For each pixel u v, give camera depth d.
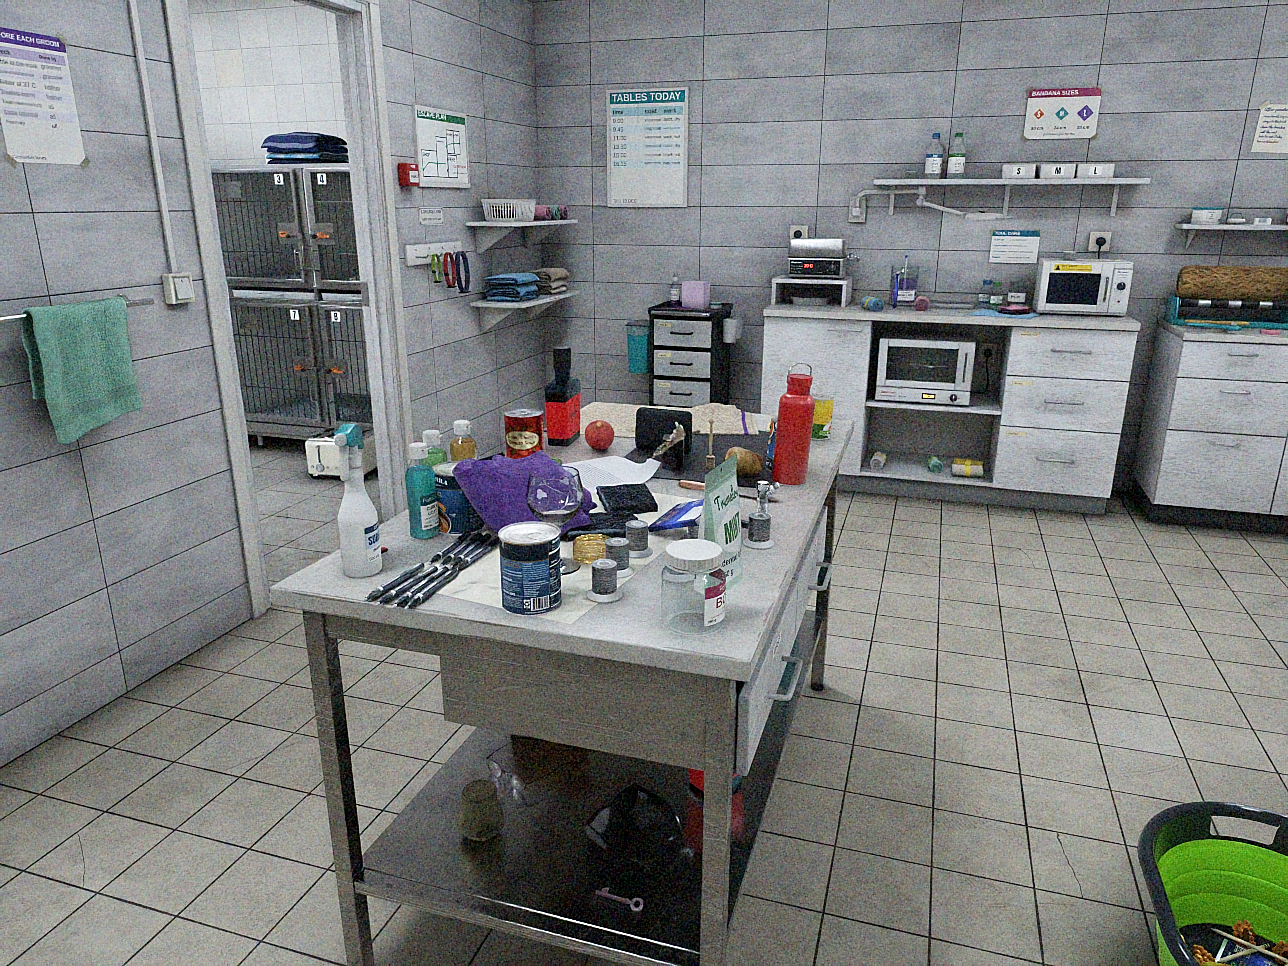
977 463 4.293
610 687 1.310
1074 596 3.248
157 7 2.480
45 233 2.234
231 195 4.659
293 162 4.666
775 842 2.001
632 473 1.934
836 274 4.284
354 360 5.545
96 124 2.338
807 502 1.763
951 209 4.046
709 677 1.214
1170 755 2.317
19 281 2.183
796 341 4.226
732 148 4.517
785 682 2.197
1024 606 3.167
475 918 1.489
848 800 2.141
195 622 2.827
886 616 3.089
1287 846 1.674
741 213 4.595
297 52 5.096
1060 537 3.817
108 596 2.511
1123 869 1.922
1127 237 4.096
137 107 2.450
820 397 2.223
